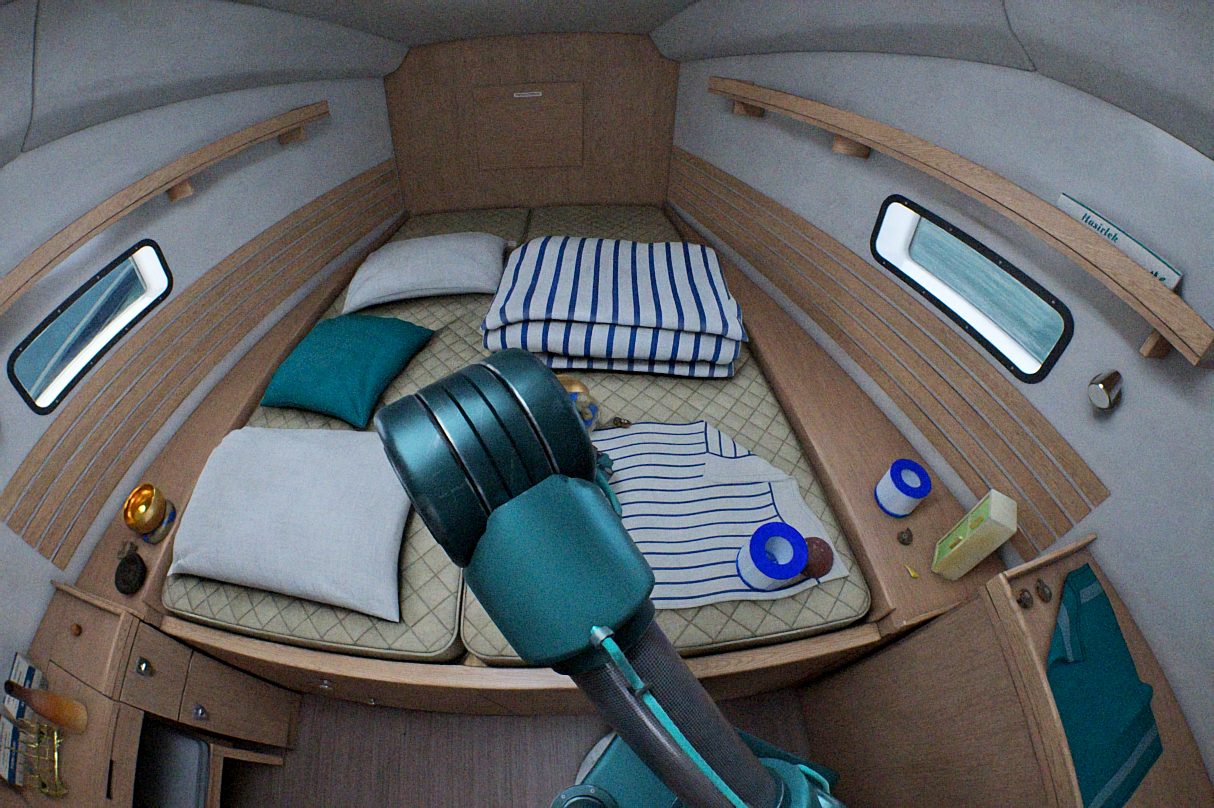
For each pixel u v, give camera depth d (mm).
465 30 1259
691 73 1492
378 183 1632
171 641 566
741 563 725
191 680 585
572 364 1074
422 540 759
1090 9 224
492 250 1372
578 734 1078
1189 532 334
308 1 686
